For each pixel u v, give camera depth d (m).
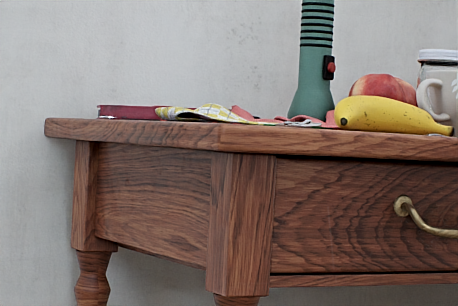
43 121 1.548
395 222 1.234
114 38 1.590
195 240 1.233
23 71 1.532
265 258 1.156
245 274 1.147
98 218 1.475
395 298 1.823
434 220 1.258
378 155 1.175
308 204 1.184
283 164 1.169
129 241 1.386
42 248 1.554
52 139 1.555
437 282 1.266
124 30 1.596
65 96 1.561
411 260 1.246
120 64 1.596
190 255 1.242
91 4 1.573
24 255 1.542
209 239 1.174
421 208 1.250
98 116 1.497
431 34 1.835
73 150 1.569
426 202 1.252
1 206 1.525
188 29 1.641
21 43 1.529
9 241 1.532
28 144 1.539
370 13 1.781
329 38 1.554
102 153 1.471
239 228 1.142
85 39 1.571
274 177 1.158
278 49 1.709
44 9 1.542
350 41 1.766
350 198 1.207
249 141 1.105
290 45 1.718
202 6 1.649
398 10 1.804
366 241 1.218
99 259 1.492
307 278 1.189
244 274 1.146
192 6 1.642
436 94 1.354
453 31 1.856
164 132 1.198
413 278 1.251
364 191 1.215
